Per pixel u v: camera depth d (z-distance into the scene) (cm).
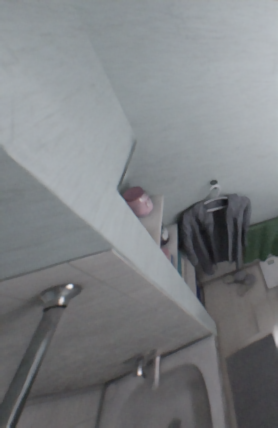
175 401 123.4
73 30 38.3
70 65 34.9
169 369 116.6
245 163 92.6
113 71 50.0
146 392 118.3
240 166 92.7
